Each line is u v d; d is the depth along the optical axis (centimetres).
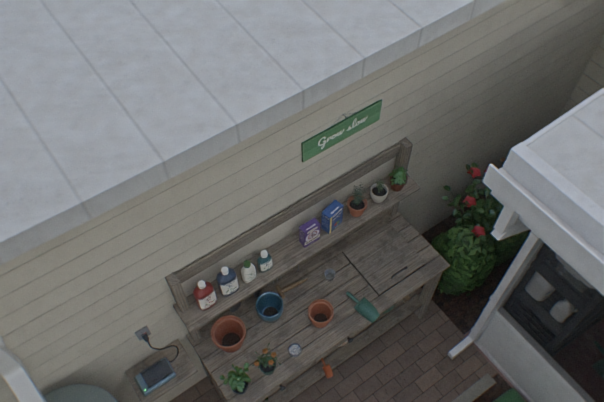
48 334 284.0
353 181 354.6
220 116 228.8
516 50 366.0
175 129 225.2
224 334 369.3
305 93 238.8
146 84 237.6
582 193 232.5
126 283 290.9
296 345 365.6
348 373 444.5
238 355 363.3
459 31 309.7
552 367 384.8
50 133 223.8
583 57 438.5
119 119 227.7
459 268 434.2
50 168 215.1
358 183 365.6
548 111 474.5
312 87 238.8
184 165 225.7
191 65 243.5
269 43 250.6
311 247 353.3
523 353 408.9
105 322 305.4
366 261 396.2
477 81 363.0
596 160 241.2
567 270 342.6
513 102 420.5
